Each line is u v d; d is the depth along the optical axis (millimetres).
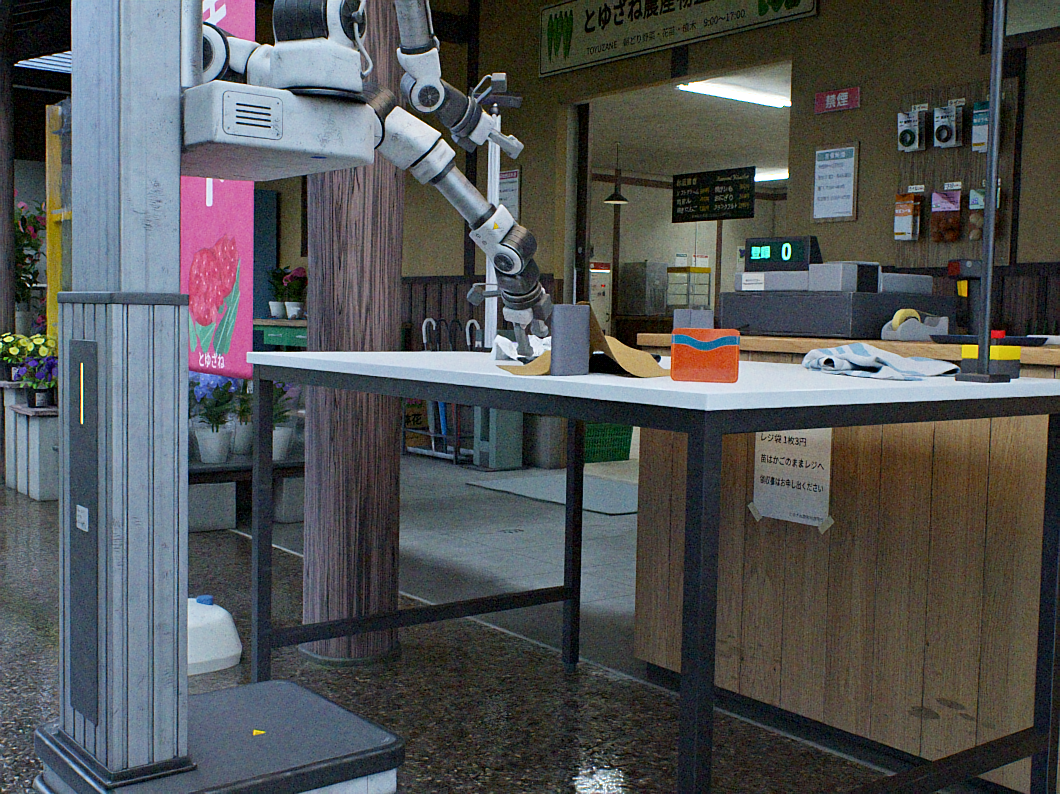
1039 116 4584
